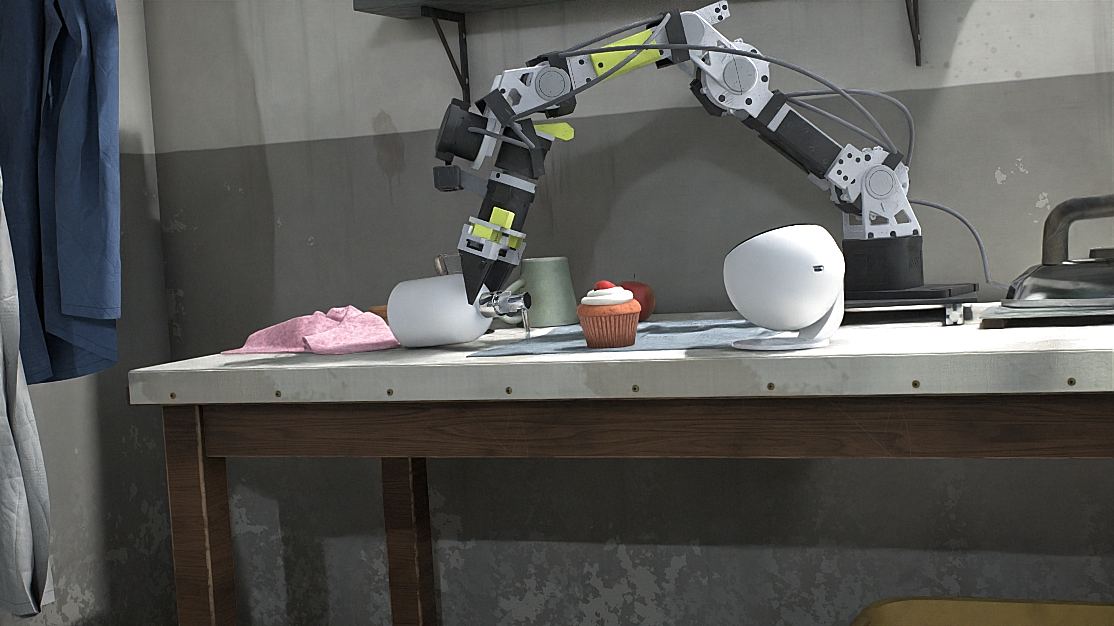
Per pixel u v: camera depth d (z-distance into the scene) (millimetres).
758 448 1754
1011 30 2232
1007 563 2297
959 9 2256
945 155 2281
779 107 2031
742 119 2089
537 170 1989
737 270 1753
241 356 2121
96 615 2611
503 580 2604
